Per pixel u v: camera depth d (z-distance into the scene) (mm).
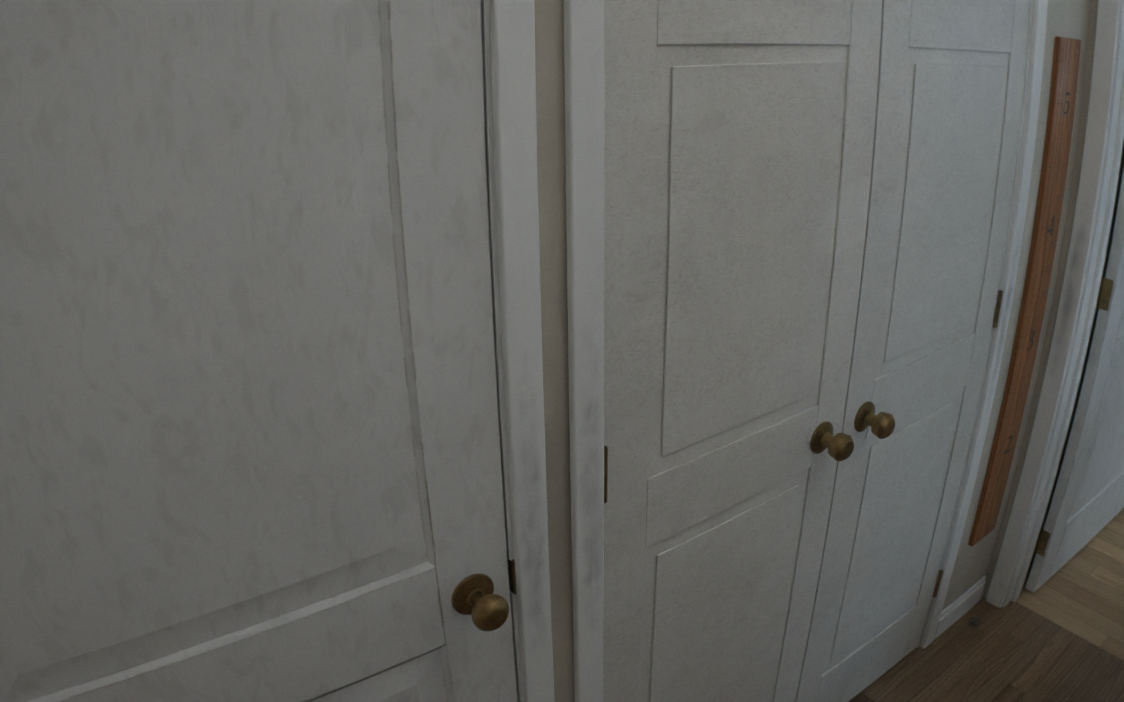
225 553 883
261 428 867
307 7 754
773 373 1372
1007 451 2115
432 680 1139
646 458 1248
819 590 1722
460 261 952
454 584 1100
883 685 2112
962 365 1803
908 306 1574
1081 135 1861
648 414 1220
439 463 1023
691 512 1357
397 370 954
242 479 871
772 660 1706
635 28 991
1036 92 1636
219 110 737
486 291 986
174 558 845
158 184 724
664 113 1067
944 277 1630
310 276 849
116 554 801
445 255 938
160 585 843
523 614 1177
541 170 978
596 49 950
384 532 1007
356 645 1032
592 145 991
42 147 645
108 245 711
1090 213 1881
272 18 737
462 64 873
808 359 1421
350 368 911
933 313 1646
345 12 780
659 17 1006
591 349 1093
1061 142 1780
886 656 2101
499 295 999
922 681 2112
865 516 1740
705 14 1048
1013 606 2367
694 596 1445
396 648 1074
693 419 1286
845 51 1242
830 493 1612
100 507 777
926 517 1947
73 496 755
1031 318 1945
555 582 1217
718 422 1325
